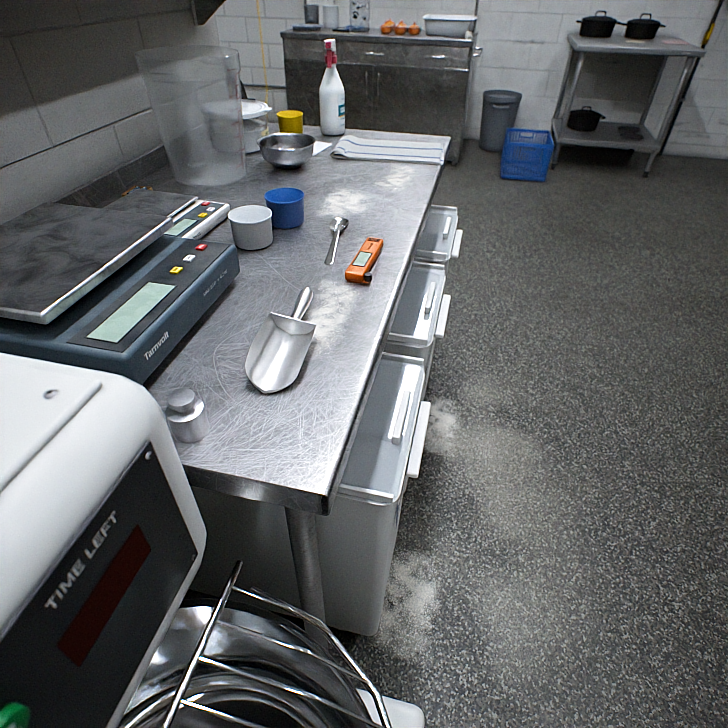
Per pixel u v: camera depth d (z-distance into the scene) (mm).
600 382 1982
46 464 315
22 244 713
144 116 1272
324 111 1518
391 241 981
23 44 916
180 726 732
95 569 335
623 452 1699
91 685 352
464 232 3066
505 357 2099
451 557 1391
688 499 1553
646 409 1865
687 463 1665
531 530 1460
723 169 4089
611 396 1919
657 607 1290
